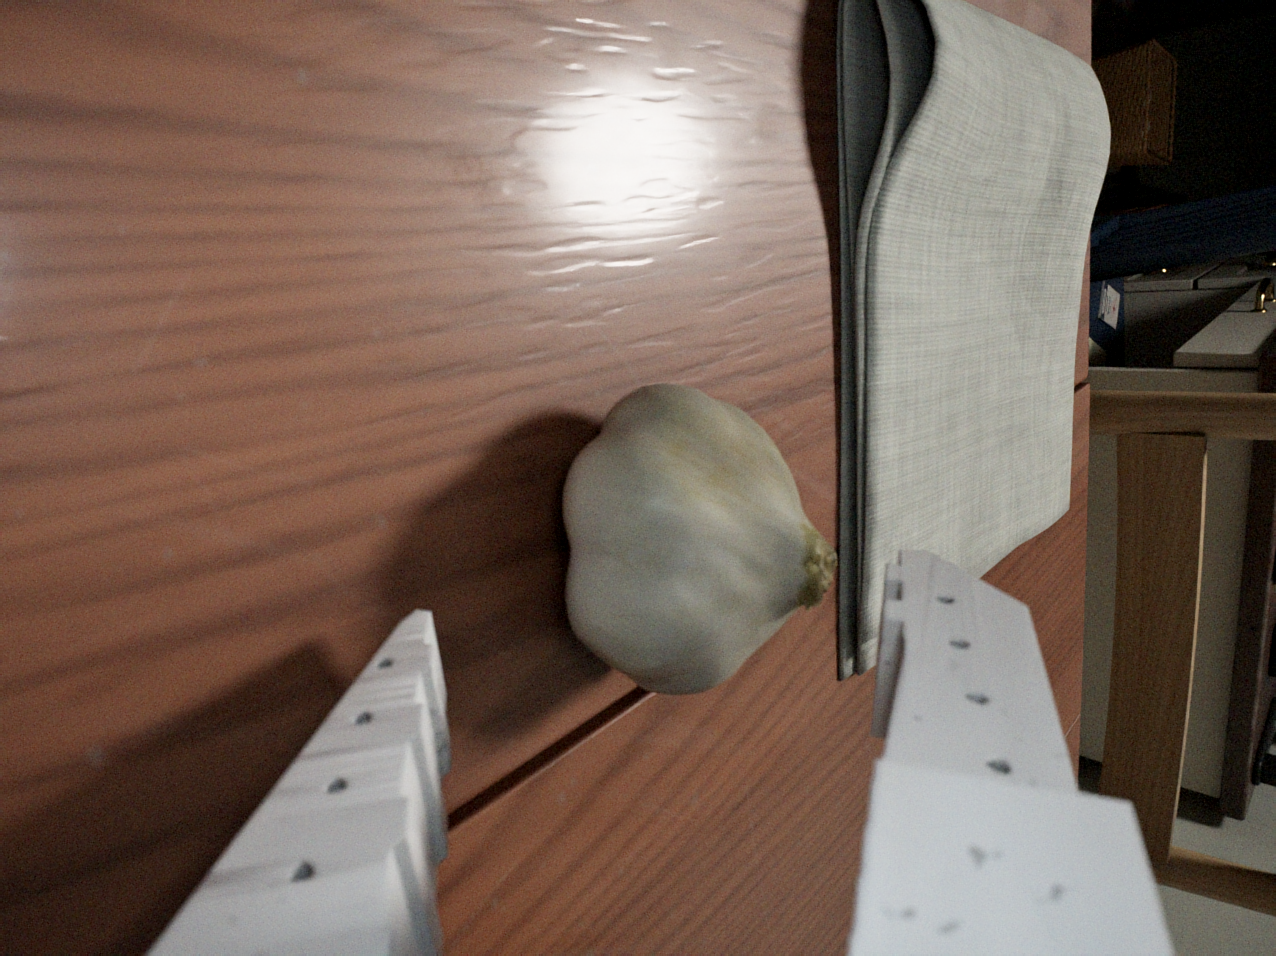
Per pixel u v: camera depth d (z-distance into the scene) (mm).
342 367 105
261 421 99
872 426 195
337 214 103
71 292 83
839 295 189
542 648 135
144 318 88
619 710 151
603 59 131
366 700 88
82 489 86
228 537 97
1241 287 1380
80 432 85
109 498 88
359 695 89
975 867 51
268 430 99
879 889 50
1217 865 595
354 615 110
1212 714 975
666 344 149
